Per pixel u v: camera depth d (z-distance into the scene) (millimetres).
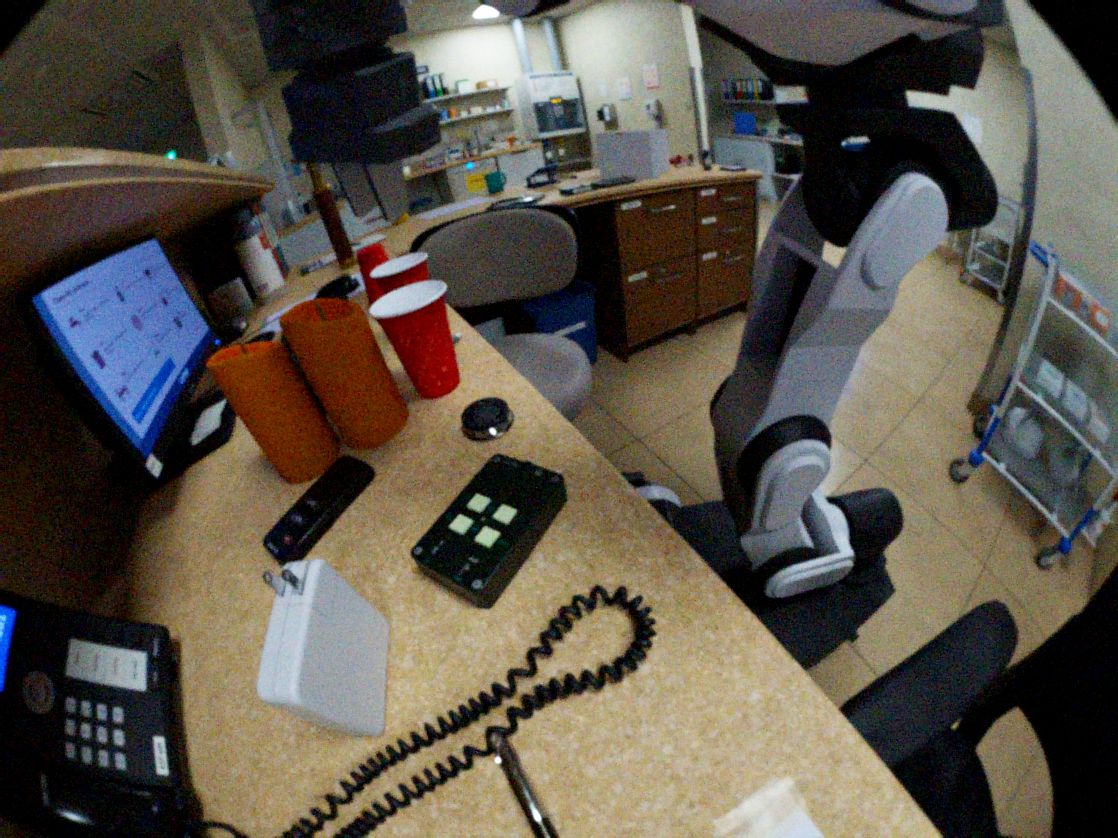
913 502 982
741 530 588
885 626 761
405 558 287
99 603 287
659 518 274
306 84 146
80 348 243
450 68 3322
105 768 99
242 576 296
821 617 703
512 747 176
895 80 144
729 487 671
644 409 1552
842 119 206
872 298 300
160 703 175
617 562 256
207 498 388
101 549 361
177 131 2282
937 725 159
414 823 152
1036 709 133
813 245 402
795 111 261
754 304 441
